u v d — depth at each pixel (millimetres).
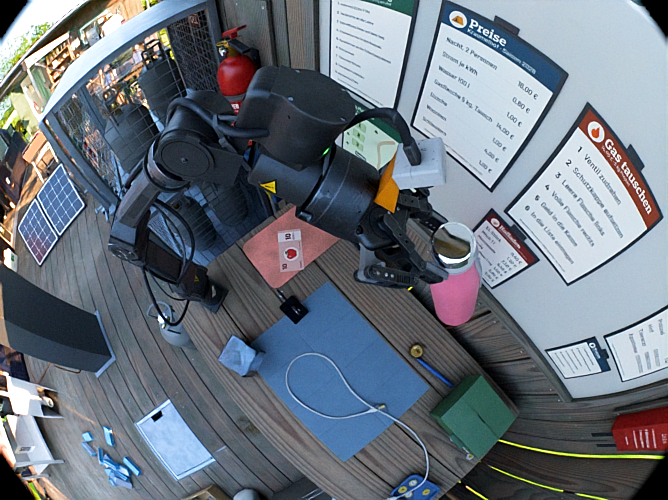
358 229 241
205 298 644
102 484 749
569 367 348
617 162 142
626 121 104
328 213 223
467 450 511
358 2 270
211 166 195
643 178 111
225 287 736
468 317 401
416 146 173
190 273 572
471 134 307
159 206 987
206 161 189
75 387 1174
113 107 672
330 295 736
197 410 1296
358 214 225
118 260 1670
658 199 96
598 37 69
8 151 1445
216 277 747
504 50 186
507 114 243
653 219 112
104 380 1273
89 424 1056
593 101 133
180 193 1032
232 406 1330
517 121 237
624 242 171
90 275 1602
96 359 1209
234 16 528
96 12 1876
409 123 388
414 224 538
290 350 673
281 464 1190
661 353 97
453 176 388
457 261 261
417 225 533
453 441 507
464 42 217
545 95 184
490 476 764
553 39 126
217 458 1168
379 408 602
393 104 382
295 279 752
